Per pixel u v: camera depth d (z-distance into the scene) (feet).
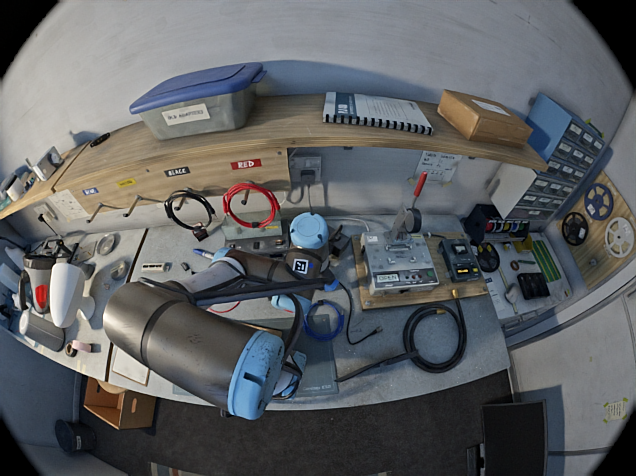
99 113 1.282
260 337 0.538
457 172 2.193
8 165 1.114
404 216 1.838
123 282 2.117
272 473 3.030
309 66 1.345
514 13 0.702
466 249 2.170
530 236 2.829
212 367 0.452
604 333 1.610
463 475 2.698
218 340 0.496
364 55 1.273
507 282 2.596
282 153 1.228
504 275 2.660
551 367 2.689
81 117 1.233
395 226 2.057
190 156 1.150
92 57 0.845
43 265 1.559
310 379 1.681
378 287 1.923
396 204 2.620
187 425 3.432
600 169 1.656
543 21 0.617
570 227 2.418
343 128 1.187
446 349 1.785
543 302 2.379
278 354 0.555
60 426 2.087
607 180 1.538
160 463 2.818
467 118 1.162
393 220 2.618
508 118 1.125
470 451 2.975
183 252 2.356
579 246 2.298
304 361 1.215
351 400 1.588
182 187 1.355
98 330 1.770
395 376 1.684
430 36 1.092
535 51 0.907
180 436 3.271
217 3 0.865
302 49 1.233
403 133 1.186
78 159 1.248
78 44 0.675
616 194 1.397
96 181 1.165
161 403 3.615
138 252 2.396
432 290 2.056
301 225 1.220
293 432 3.534
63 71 0.784
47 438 1.515
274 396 1.096
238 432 3.472
